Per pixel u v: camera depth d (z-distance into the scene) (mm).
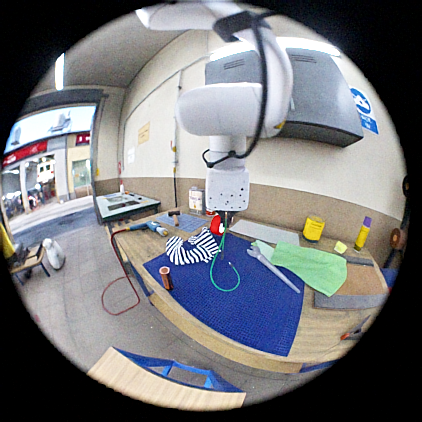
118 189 2616
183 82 784
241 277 312
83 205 3724
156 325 600
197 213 834
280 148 542
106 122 1821
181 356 349
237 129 118
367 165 176
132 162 1762
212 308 216
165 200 1320
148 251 426
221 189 250
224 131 127
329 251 328
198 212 827
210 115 107
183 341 490
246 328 153
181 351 395
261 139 595
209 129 127
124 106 1867
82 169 6922
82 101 978
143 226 607
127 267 1226
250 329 148
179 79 757
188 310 209
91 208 3387
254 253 401
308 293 192
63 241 1240
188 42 507
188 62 658
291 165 529
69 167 4123
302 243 441
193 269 351
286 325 128
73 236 1520
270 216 674
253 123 102
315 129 281
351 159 261
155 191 1422
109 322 458
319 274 232
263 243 446
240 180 233
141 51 661
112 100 1655
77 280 704
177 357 335
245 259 392
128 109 1696
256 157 647
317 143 391
